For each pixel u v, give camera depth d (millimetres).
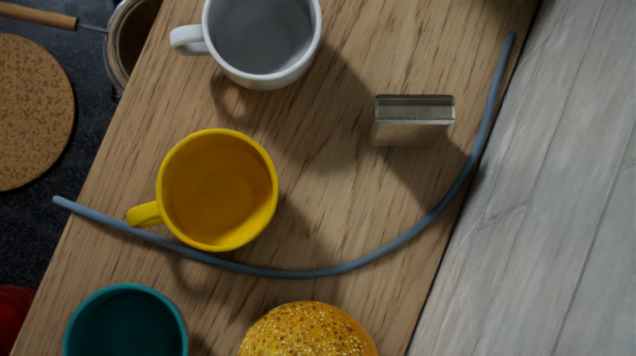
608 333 197
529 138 392
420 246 516
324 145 523
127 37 770
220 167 512
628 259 203
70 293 511
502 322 304
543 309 258
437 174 521
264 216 501
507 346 284
